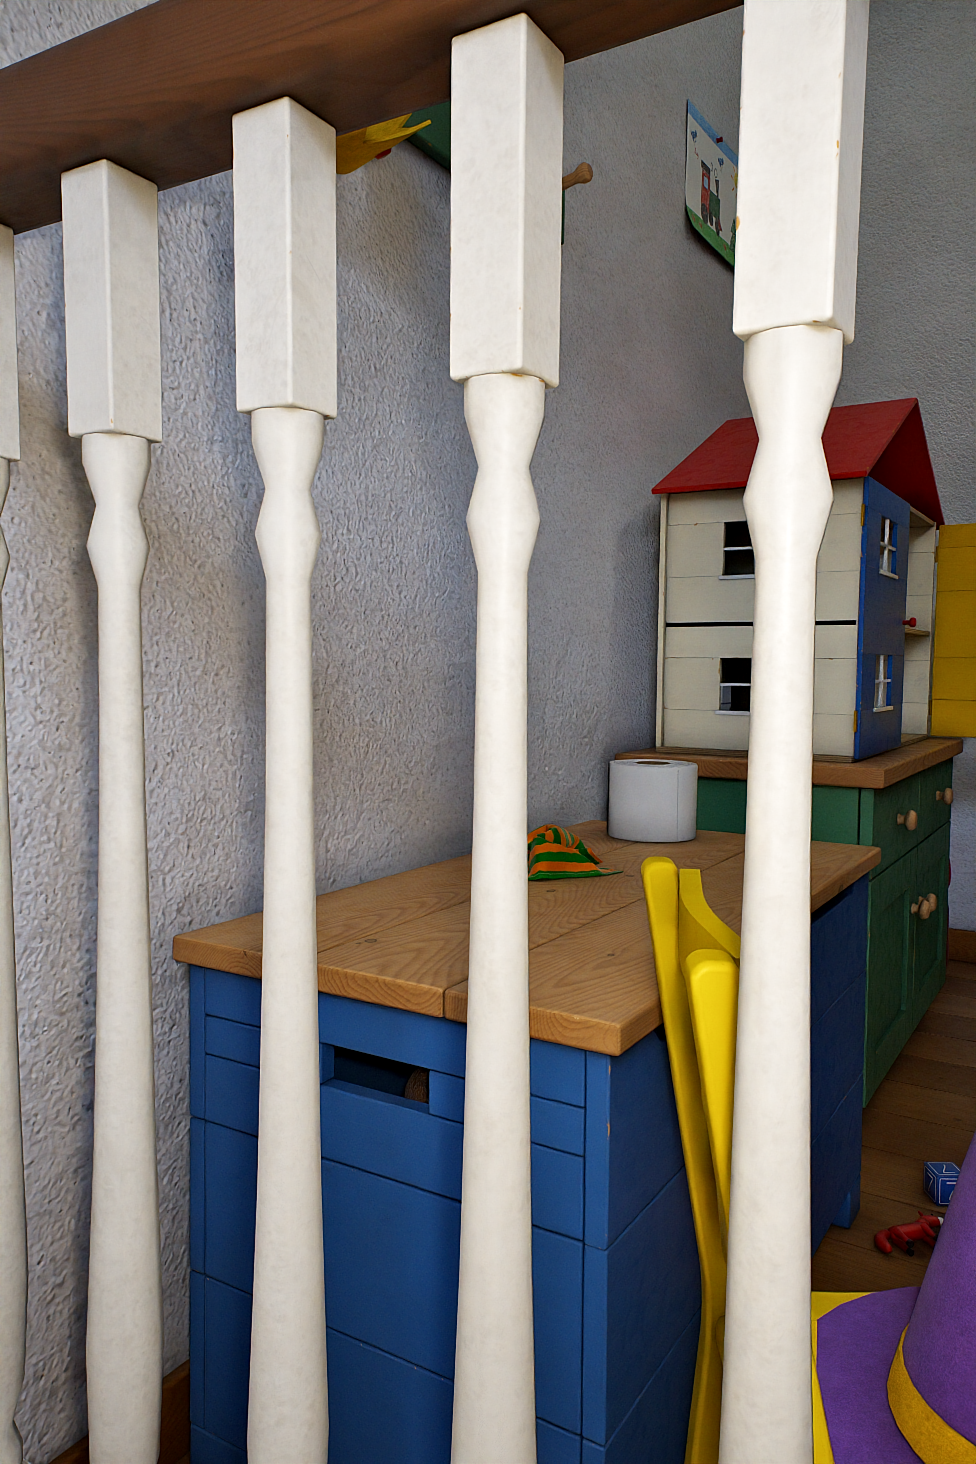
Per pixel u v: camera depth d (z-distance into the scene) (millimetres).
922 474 1914
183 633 927
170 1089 938
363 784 1151
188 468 924
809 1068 369
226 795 979
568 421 1518
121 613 527
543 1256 734
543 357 407
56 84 490
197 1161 906
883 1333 643
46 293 802
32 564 800
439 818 1280
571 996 738
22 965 808
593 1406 719
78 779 842
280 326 451
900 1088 1787
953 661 2028
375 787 1170
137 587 533
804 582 353
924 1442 540
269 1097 481
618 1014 701
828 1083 1218
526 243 392
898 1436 558
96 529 522
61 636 823
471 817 1342
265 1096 483
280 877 475
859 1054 1353
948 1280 552
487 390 401
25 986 811
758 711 360
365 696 1147
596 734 1642
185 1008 948
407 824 1224
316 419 465
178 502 916
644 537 1766
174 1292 954
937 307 2519
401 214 1166
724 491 1617
